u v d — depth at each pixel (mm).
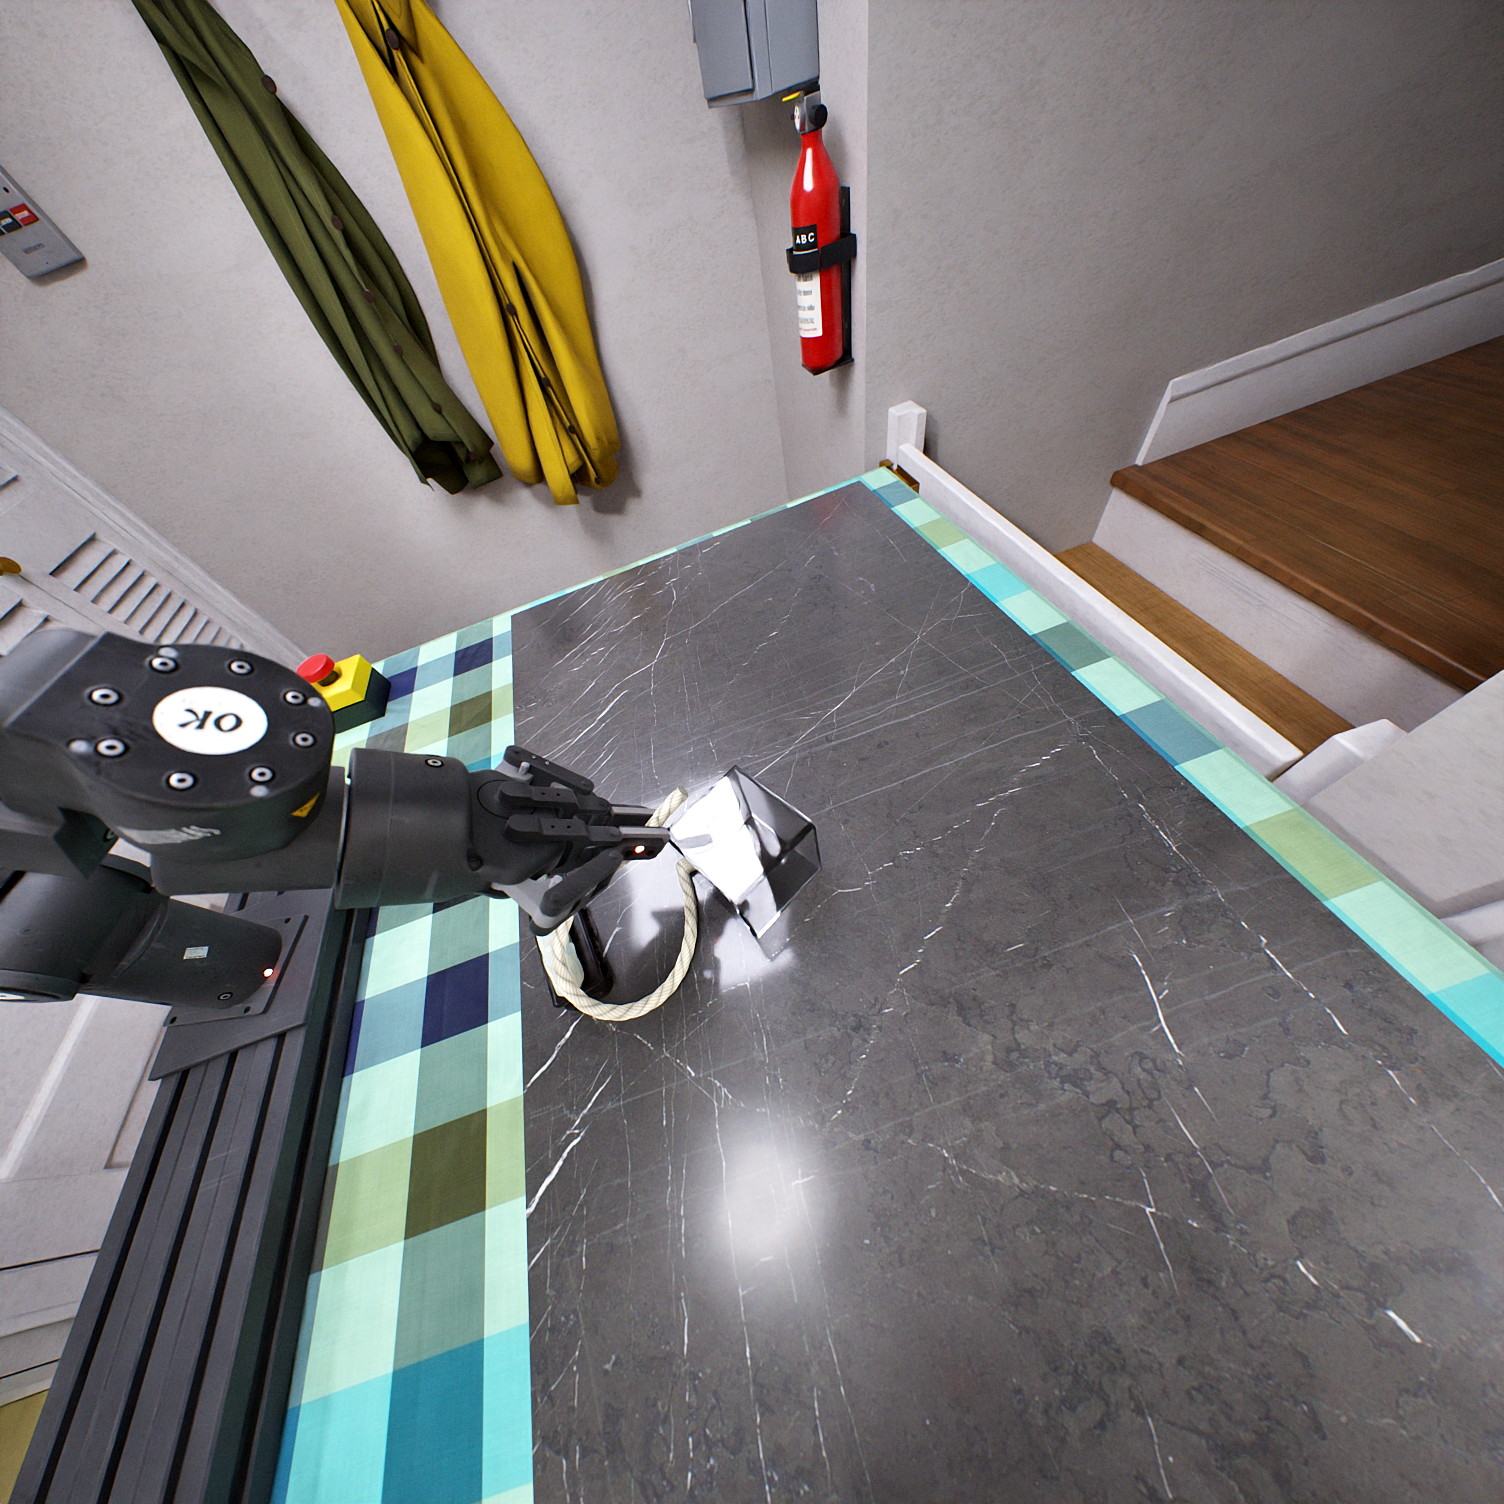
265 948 384
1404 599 792
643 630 605
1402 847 353
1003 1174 266
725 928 375
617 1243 286
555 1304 277
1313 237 868
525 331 1025
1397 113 765
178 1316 280
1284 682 948
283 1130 326
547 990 379
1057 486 1130
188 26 724
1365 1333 213
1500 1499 186
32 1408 748
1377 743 398
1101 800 365
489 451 1241
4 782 139
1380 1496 192
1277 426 1093
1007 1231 253
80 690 132
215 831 149
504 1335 275
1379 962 279
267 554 1358
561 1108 331
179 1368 267
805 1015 330
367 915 454
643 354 1227
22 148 819
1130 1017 291
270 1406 271
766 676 514
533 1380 262
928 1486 216
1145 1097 270
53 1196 768
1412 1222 226
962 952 330
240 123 780
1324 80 715
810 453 1258
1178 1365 219
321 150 877
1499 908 298
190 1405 260
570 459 1215
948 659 472
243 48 756
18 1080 780
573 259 1027
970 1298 244
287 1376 283
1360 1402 204
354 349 975
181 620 1283
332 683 597
